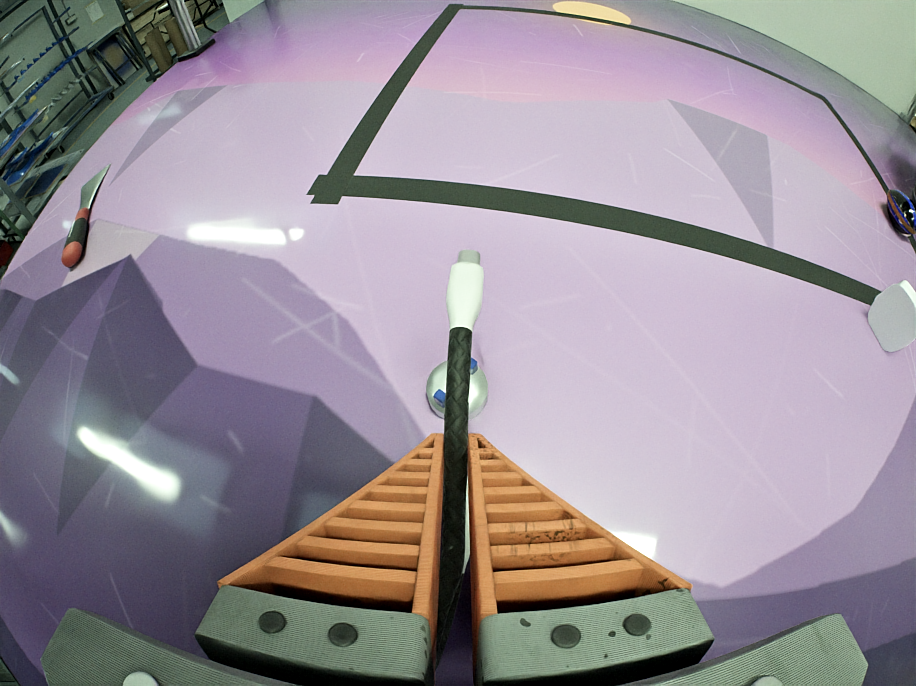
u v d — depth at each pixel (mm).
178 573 163
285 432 201
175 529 175
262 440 199
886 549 129
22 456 192
